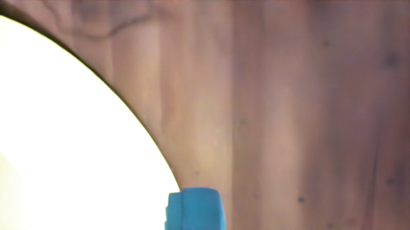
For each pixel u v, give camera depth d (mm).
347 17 273
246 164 309
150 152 324
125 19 315
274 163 304
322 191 297
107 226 329
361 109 281
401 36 267
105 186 328
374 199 289
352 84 279
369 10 269
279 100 295
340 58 279
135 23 314
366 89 278
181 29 305
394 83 272
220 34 298
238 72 299
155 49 313
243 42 294
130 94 325
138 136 325
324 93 285
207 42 301
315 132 292
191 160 321
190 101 313
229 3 292
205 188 186
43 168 331
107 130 326
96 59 327
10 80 335
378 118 279
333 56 280
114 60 323
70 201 330
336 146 289
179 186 328
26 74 333
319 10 277
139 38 315
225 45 298
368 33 272
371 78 276
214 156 315
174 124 319
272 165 304
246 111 302
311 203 301
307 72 286
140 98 323
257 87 297
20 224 317
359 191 291
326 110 287
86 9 323
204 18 299
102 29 322
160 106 320
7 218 315
